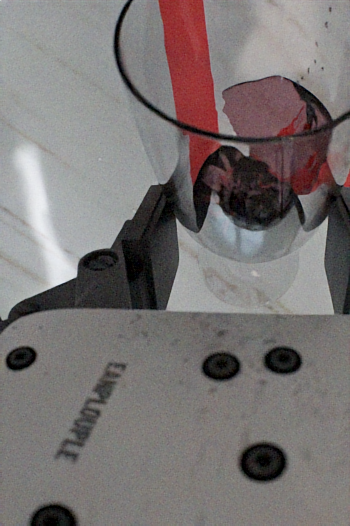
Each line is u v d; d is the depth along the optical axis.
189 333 0.069
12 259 0.410
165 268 0.131
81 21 0.263
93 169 0.342
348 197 0.121
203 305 0.431
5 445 0.050
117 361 0.064
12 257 0.409
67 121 0.315
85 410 0.055
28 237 0.391
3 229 0.387
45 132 0.322
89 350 0.067
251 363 0.061
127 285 0.096
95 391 0.058
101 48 0.276
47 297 0.104
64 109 0.309
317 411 0.051
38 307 0.099
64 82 0.294
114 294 0.094
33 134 0.323
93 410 0.054
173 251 0.144
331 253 0.131
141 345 0.067
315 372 0.057
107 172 0.343
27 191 0.359
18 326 0.076
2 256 0.409
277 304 0.423
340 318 0.070
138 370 0.062
